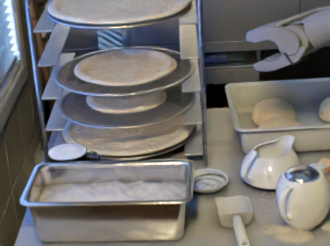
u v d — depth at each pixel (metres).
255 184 1.608
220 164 1.749
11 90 2.091
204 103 1.675
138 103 1.782
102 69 1.798
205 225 1.514
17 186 2.182
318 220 1.449
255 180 1.605
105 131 1.844
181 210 1.428
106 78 1.748
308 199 1.421
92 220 1.447
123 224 1.447
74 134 1.840
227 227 1.502
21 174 2.243
